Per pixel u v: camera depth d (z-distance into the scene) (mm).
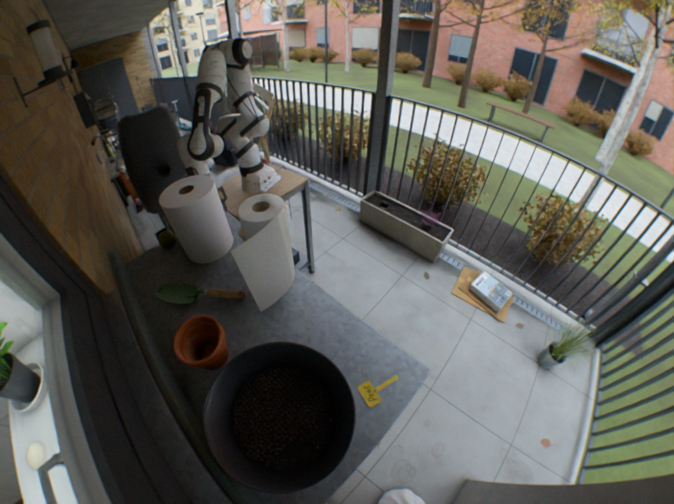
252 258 560
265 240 572
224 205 979
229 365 463
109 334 425
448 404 1164
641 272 925
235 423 422
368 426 483
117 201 2041
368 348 624
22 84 391
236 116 994
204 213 720
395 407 511
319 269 1895
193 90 3912
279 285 706
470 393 1192
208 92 725
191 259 838
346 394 430
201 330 585
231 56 767
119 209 1877
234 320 684
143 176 949
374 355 610
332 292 1744
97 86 4247
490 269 1853
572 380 1121
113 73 4378
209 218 744
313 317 694
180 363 580
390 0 1187
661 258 759
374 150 2015
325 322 683
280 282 704
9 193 253
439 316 1577
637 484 179
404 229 1937
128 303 607
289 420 437
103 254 684
